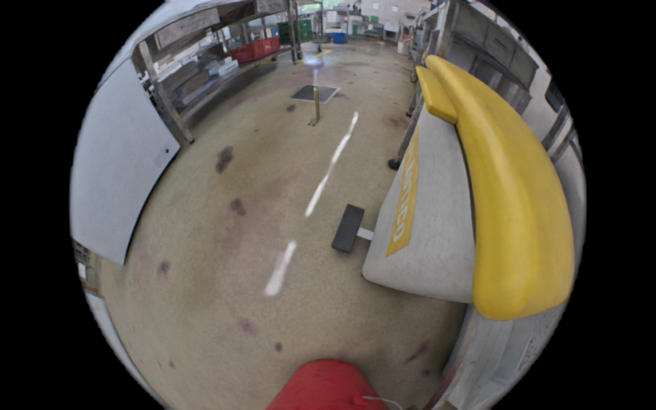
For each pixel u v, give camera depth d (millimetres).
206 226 491
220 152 660
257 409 175
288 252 460
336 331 356
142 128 347
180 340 268
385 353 314
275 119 755
